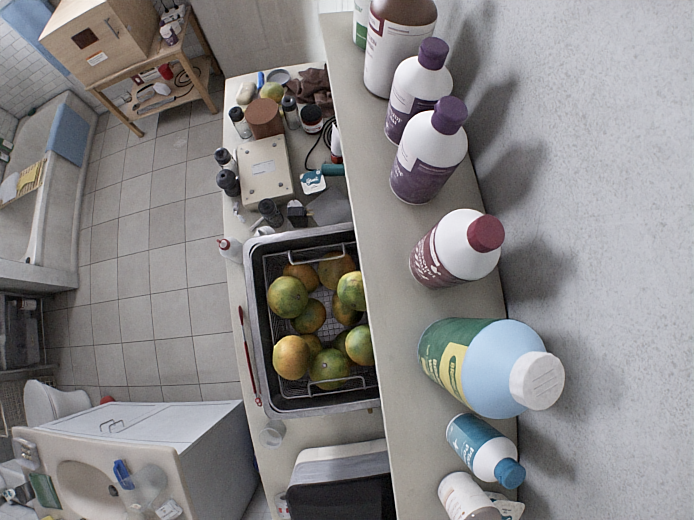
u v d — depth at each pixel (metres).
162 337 1.615
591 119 0.174
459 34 0.331
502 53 0.259
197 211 1.727
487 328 0.221
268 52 1.677
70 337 1.589
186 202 1.735
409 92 0.289
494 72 0.288
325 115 0.843
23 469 0.671
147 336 1.612
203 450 0.936
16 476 0.738
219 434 1.103
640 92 0.119
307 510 0.607
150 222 1.714
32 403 1.095
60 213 1.500
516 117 0.276
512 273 0.352
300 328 0.559
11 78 1.033
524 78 0.240
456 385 0.228
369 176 0.395
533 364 0.167
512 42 0.235
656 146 0.121
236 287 0.770
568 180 0.223
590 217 0.204
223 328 1.633
